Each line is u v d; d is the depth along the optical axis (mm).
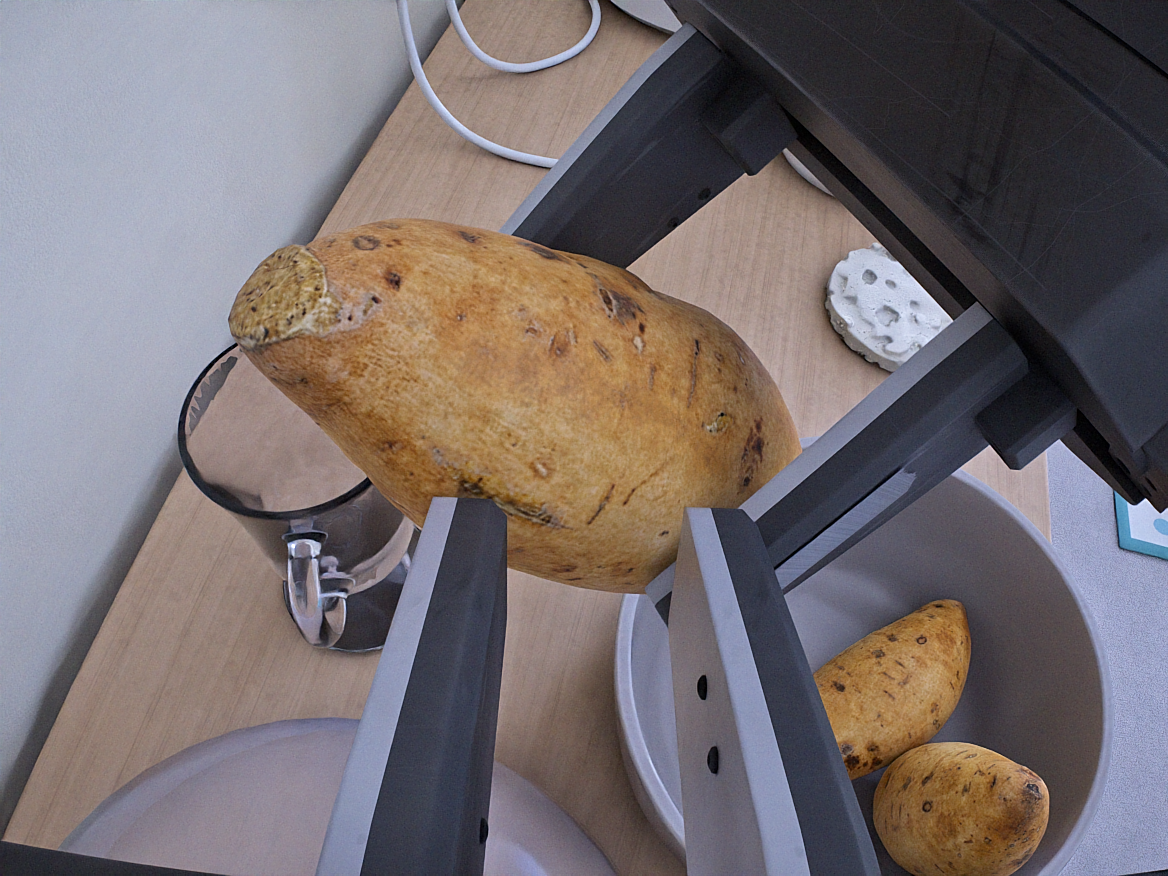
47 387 336
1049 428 100
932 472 116
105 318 365
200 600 386
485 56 586
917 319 486
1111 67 86
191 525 406
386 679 71
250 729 357
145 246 382
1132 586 1363
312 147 526
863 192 134
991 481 447
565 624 392
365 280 97
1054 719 323
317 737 357
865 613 397
